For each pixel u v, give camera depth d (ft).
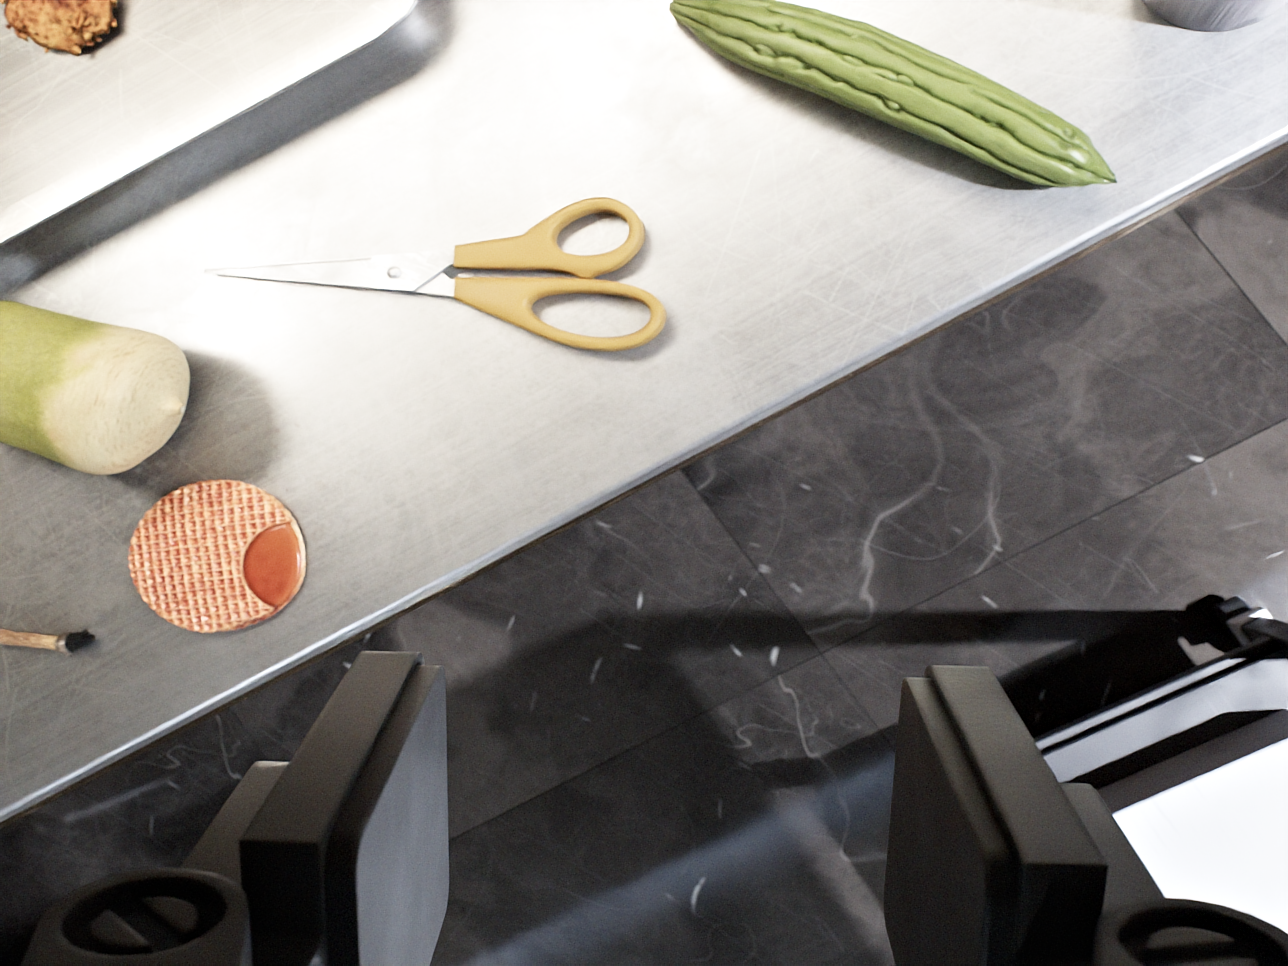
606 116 2.043
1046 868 0.303
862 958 5.124
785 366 2.000
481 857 5.332
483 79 2.070
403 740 0.369
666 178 2.028
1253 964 0.281
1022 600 5.064
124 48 2.144
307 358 2.101
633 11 2.039
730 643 5.211
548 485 2.046
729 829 5.200
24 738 2.156
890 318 1.980
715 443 2.088
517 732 5.320
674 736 5.235
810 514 5.177
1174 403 5.000
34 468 2.161
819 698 5.161
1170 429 5.001
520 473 2.052
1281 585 4.939
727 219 2.015
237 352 2.117
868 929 5.123
